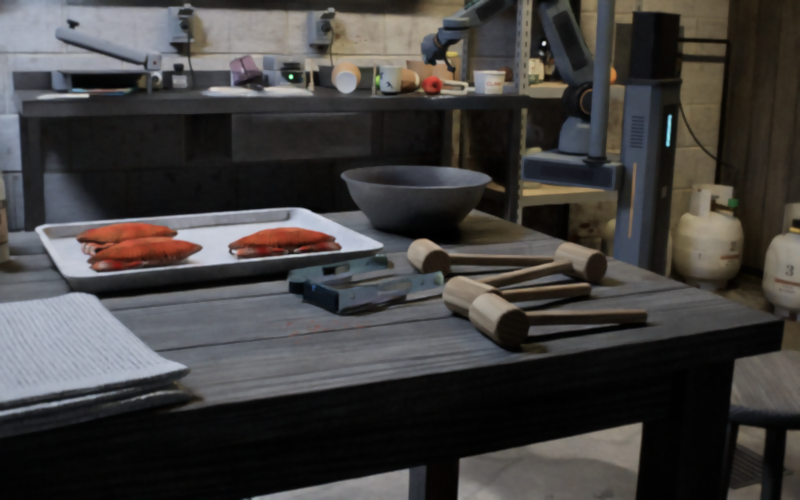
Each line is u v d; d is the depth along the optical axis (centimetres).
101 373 75.2
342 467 87.0
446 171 155.4
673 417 103.5
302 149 295.7
